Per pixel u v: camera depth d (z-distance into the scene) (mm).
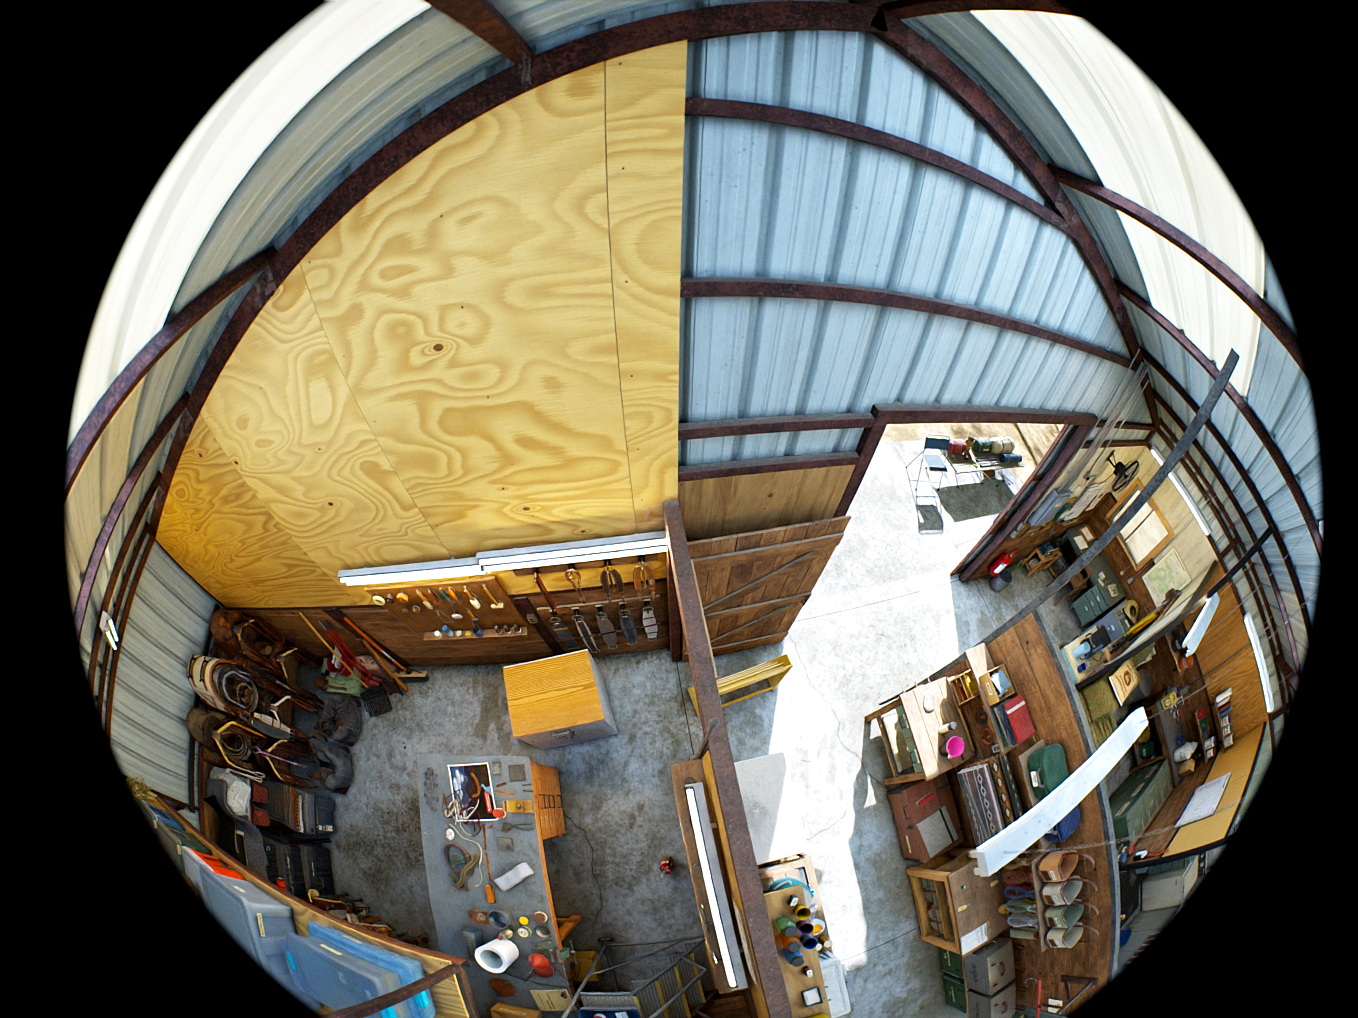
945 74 631
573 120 796
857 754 3316
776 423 1959
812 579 3042
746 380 1839
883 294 1459
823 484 2403
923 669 3860
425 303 1146
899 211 1200
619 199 1050
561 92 707
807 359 1792
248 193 287
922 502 5443
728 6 508
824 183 1116
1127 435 2843
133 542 842
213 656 1840
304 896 1194
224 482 1308
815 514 2636
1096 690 2470
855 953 1914
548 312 1320
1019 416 2201
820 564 2873
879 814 2893
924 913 2031
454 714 3377
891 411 2008
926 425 6676
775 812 2355
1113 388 2200
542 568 2526
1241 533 1367
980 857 725
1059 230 1165
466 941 1284
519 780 2326
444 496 1903
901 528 5122
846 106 853
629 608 3199
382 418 1452
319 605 2467
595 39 571
